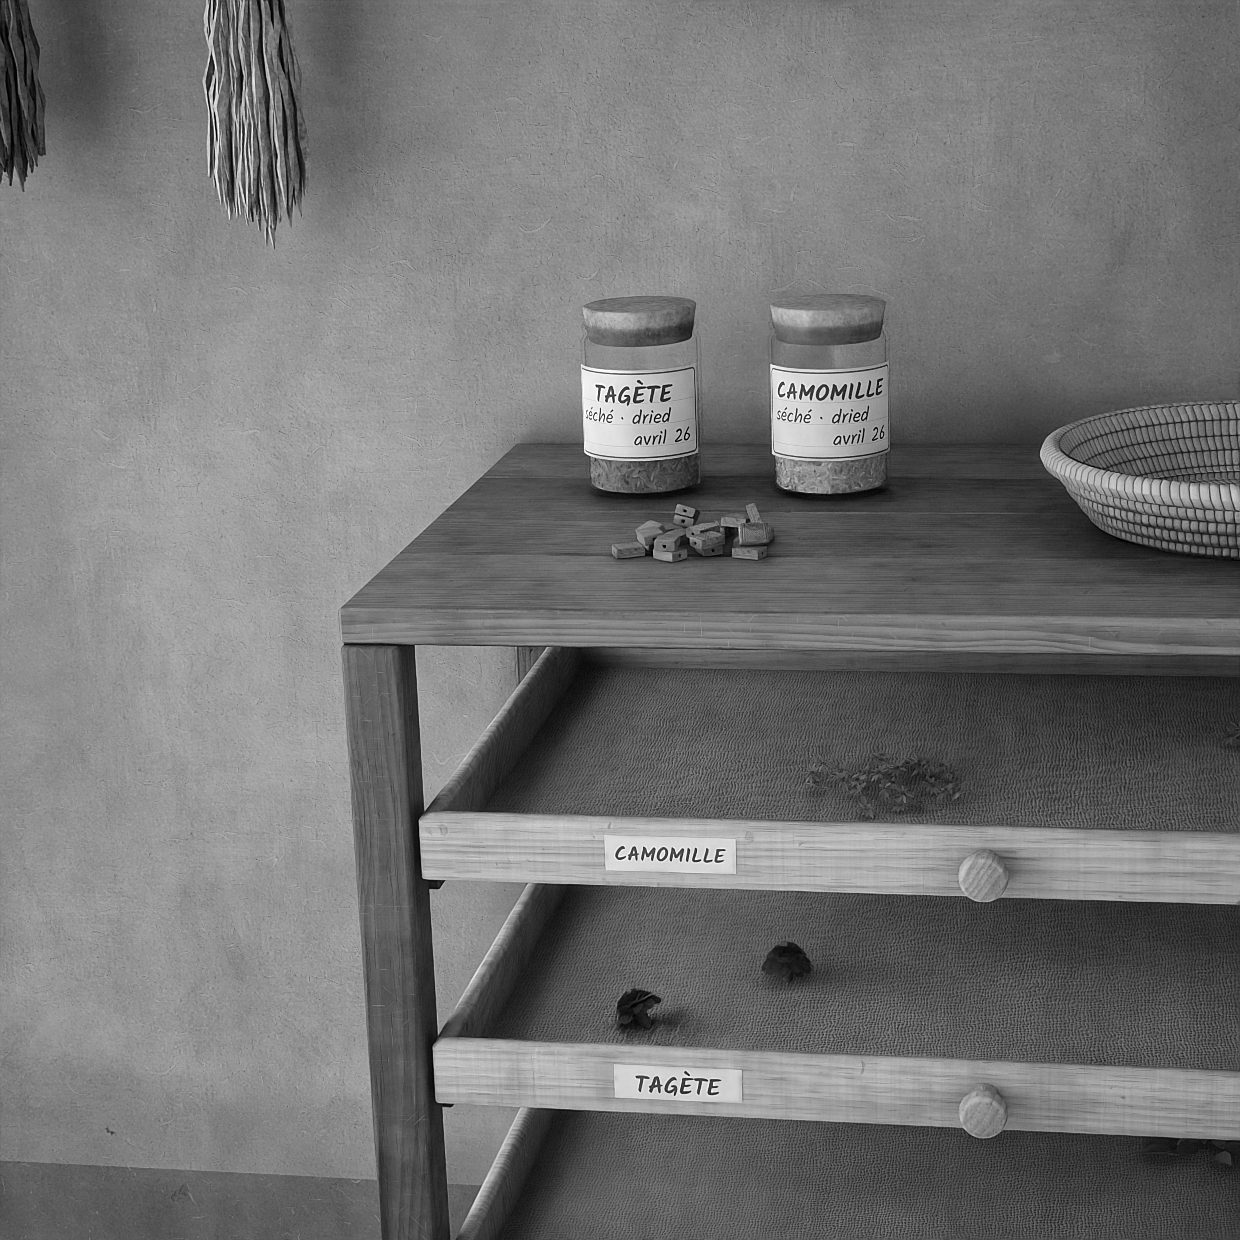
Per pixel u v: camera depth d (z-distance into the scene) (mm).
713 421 2129
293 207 2145
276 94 2036
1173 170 2009
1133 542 1737
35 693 2305
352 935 2312
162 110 2143
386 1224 1779
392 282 2146
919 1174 1954
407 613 1658
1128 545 1745
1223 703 1993
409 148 2114
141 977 2361
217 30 2033
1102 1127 1669
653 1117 2063
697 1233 1880
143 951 2353
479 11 2075
